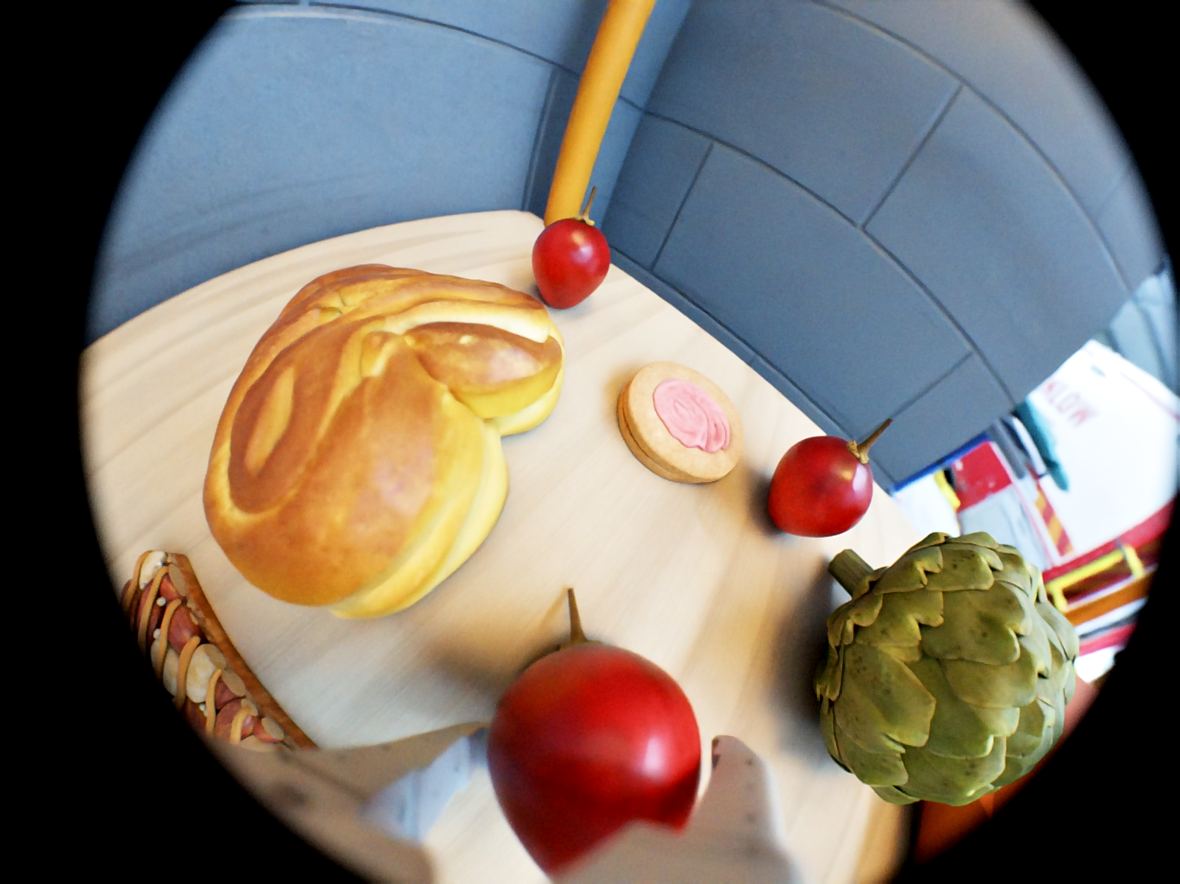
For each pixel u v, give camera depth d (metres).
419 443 0.054
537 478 0.105
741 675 0.078
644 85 0.262
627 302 0.223
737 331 0.402
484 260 0.188
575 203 0.262
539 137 0.233
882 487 0.361
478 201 0.238
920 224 0.197
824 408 0.373
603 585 0.088
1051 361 0.137
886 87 0.141
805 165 0.241
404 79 0.102
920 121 0.141
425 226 0.191
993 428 0.347
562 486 0.108
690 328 0.236
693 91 0.253
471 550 0.067
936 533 0.073
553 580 0.083
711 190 0.319
